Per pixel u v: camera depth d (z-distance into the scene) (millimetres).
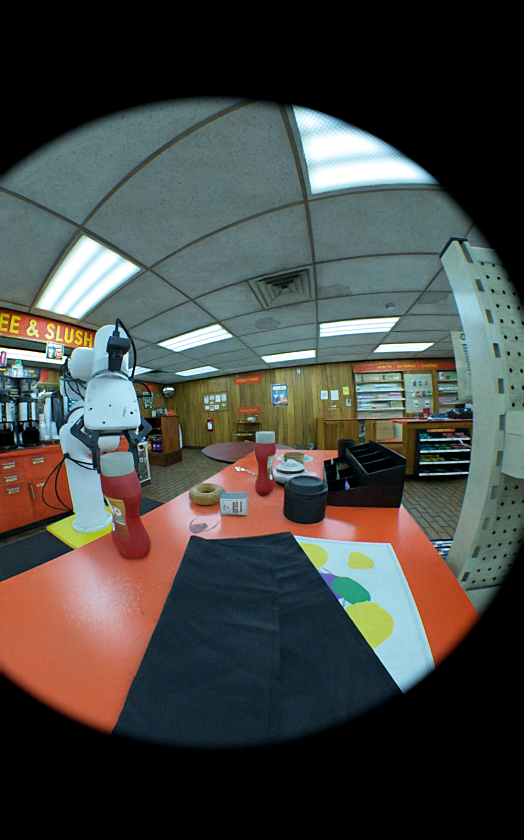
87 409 281
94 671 82
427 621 83
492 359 110
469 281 109
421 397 3163
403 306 1479
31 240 647
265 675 90
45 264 889
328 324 2246
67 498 1745
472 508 141
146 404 5930
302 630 131
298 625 138
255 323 2369
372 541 247
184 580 215
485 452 130
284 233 917
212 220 838
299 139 301
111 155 347
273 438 507
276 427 5052
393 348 2809
